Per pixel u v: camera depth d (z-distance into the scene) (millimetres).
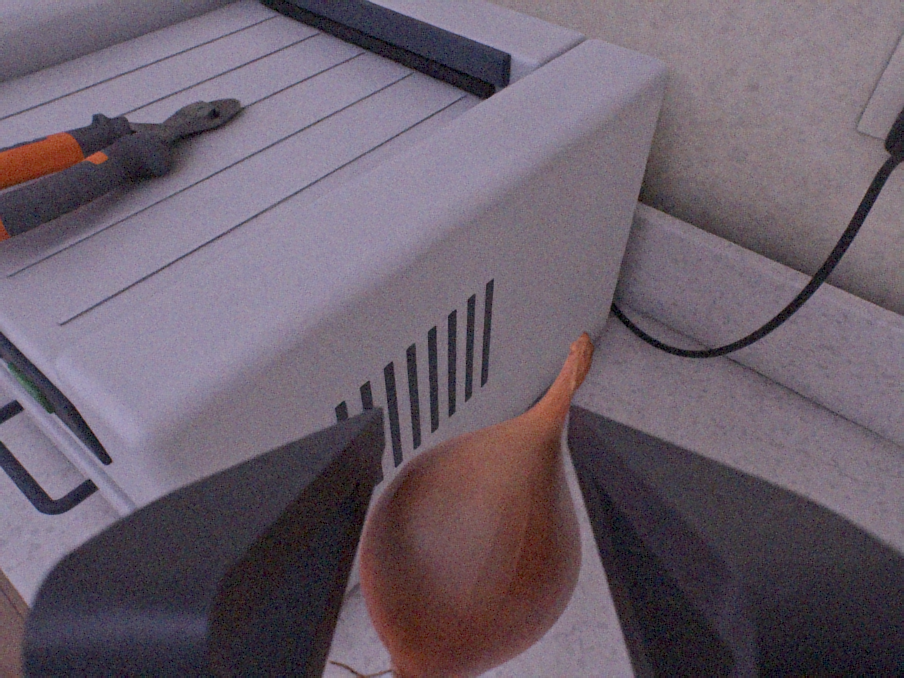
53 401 297
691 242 538
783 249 536
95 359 246
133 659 69
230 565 73
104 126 382
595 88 391
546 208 376
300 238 295
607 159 409
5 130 420
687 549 83
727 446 520
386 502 136
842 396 527
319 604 109
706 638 103
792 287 502
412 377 349
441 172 331
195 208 367
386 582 128
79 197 345
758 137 499
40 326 306
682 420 536
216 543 78
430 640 125
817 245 516
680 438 524
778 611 67
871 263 497
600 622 428
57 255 339
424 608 123
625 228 498
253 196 375
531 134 356
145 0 509
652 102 420
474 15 464
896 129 404
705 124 520
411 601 124
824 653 67
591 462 126
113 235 351
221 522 83
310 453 111
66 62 483
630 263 593
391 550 128
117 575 71
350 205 312
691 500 89
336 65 484
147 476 245
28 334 302
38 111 436
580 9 535
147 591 70
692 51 495
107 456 315
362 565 136
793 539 77
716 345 581
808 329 513
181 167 394
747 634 68
